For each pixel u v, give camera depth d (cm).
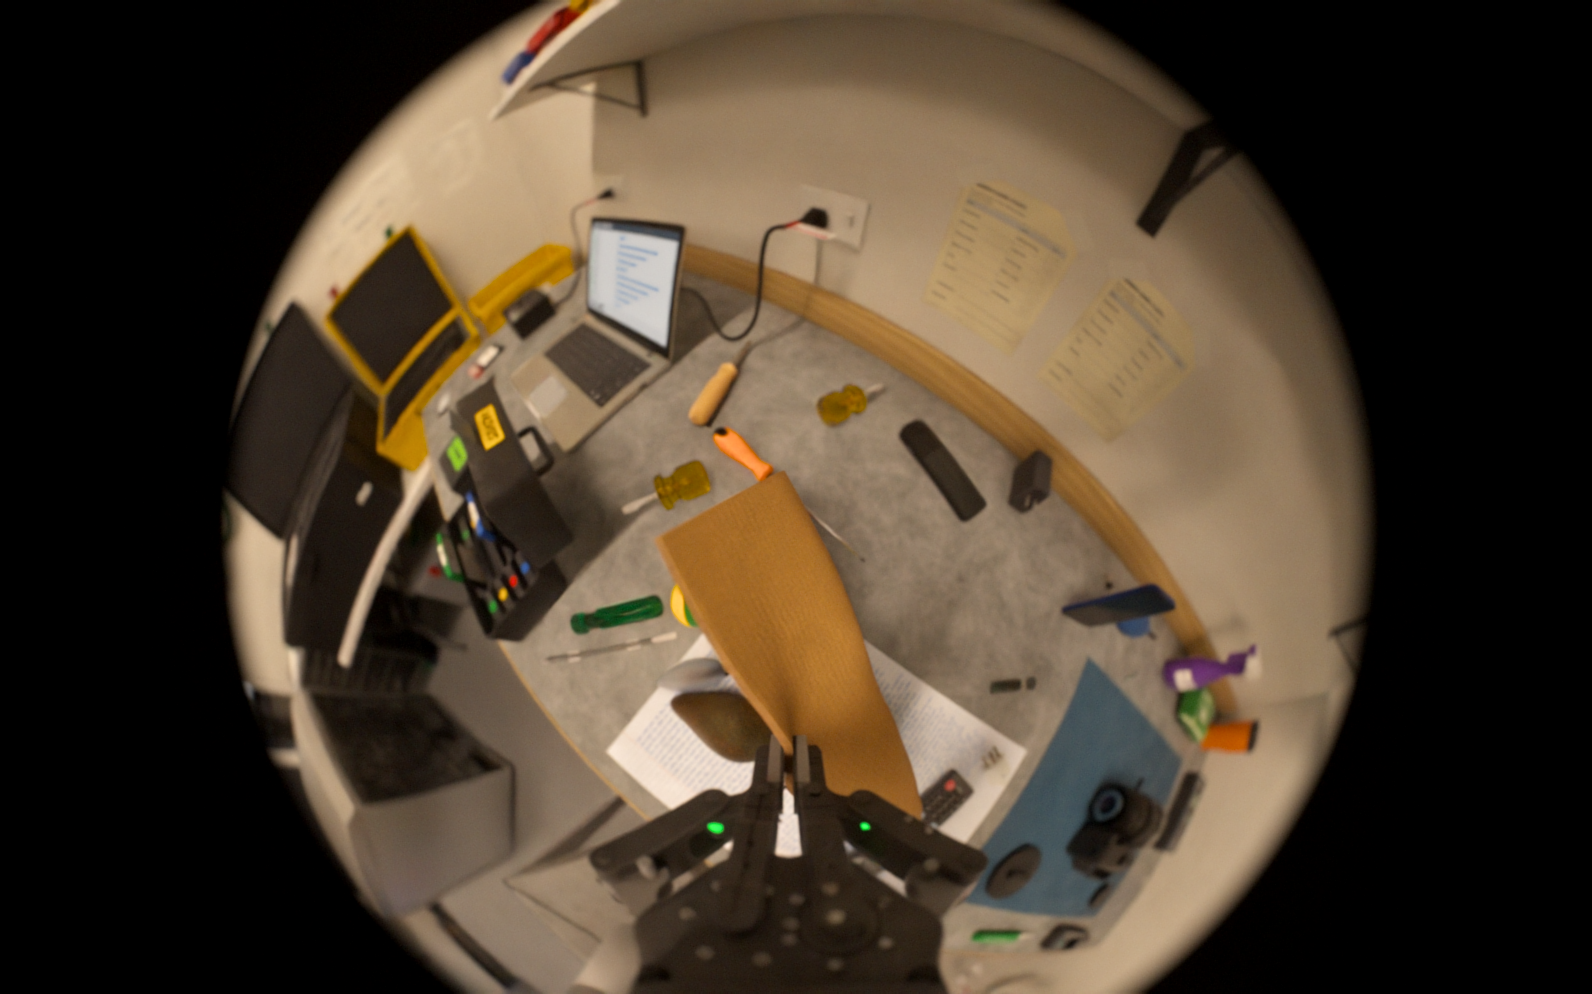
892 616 35.2
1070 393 31.8
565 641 31.4
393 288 29.6
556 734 95.3
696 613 11.5
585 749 27.2
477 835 46.6
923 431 41.3
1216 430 16.1
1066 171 11.7
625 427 41.9
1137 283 15.2
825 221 33.3
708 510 14.0
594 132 28.2
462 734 77.4
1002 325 32.3
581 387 42.8
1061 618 35.8
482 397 23.1
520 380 43.6
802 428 43.1
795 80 15.1
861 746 18.1
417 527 67.5
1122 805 19.0
